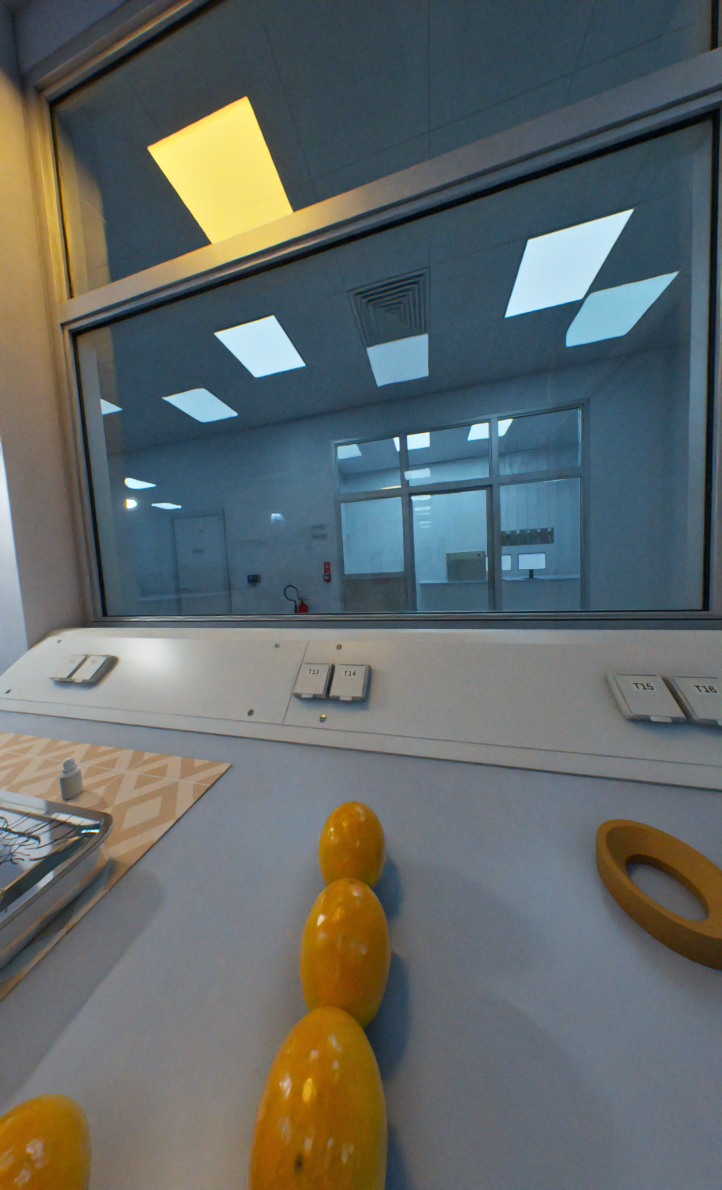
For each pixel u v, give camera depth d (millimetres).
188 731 631
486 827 370
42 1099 157
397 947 259
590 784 430
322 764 505
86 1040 216
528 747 484
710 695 465
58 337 1027
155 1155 172
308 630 788
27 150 991
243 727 610
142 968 254
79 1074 201
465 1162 165
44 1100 156
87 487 1068
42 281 1017
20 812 360
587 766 452
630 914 271
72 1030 221
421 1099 185
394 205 734
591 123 621
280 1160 136
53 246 1013
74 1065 205
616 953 248
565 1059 197
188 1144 175
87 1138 155
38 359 998
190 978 246
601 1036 206
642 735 464
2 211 925
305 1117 143
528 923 271
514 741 494
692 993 223
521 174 672
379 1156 144
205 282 883
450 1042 207
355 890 243
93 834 331
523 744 488
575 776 447
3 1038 219
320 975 204
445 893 299
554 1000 223
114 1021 225
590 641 592
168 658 792
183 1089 193
